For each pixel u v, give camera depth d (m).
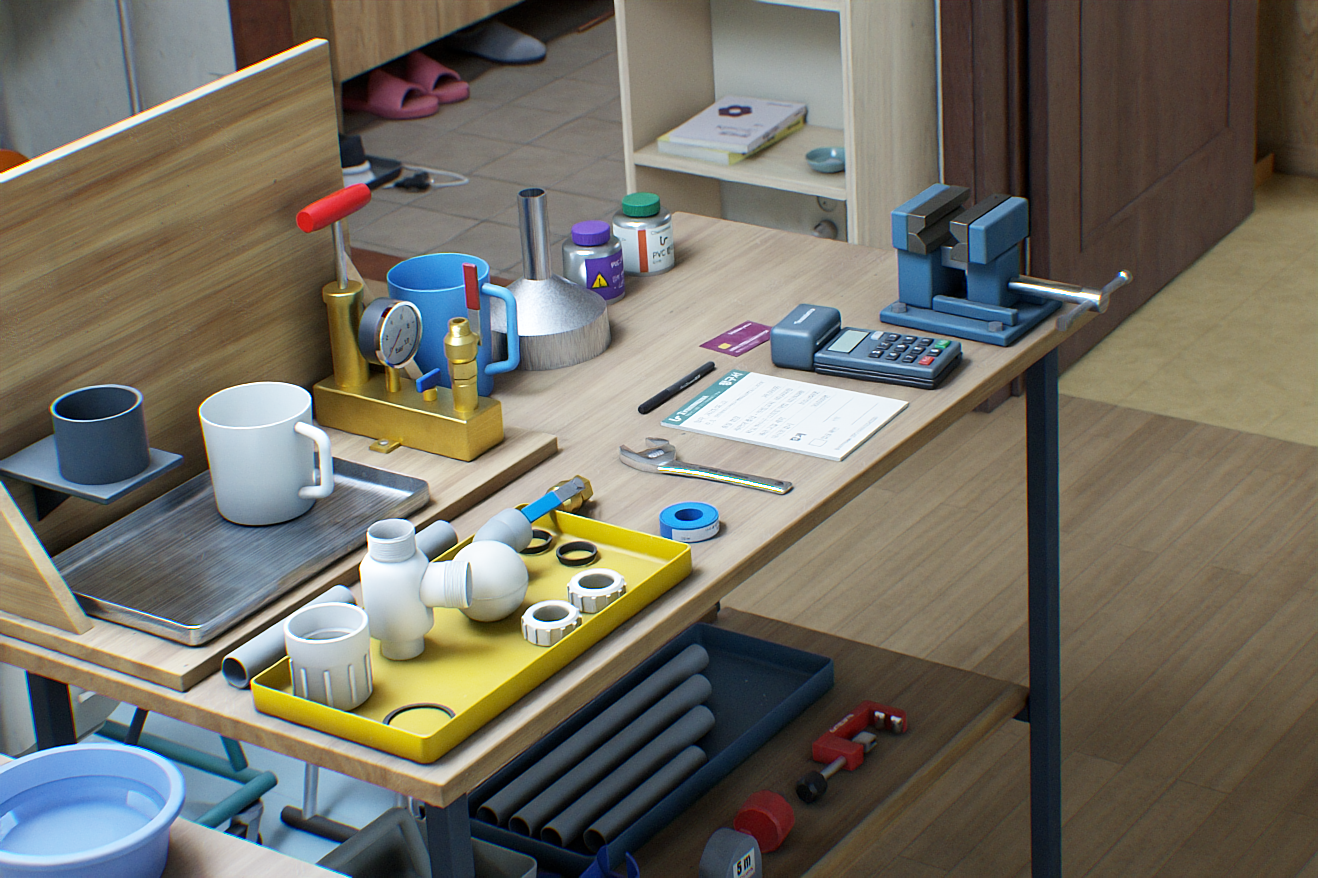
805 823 3.364
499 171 6.288
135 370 2.924
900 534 4.665
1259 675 4.207
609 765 3.454
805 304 3.294
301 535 2.908
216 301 3.002
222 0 5.728
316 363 3.148
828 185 4.755
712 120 4.961
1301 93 5.914
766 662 3.690
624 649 2.709
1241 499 4.706
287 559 2.863
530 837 3.348
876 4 4.668
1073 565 4.538
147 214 2.898
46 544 2.866
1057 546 3.506
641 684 3.599
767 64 5.035
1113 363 5.209
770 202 5.159
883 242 4.823
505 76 6.869
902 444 3.071
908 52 4.778
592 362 3.301
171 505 2.973
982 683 3.625
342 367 3.112
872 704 3.550
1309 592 4.418
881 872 3.813
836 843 3.324
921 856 3.841
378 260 5.863
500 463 3.035
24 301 2.784
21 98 6.142
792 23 4.977
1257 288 5.476
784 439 3.081
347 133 6.573
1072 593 4.458
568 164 6.302
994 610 4.424
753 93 5.073
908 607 4.448
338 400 3.115
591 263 3.424
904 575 4.541
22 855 2.460
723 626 3.793
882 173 4.780
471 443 3.037
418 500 2.939
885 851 3.856
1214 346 5.250
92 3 5.934
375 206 6.139
